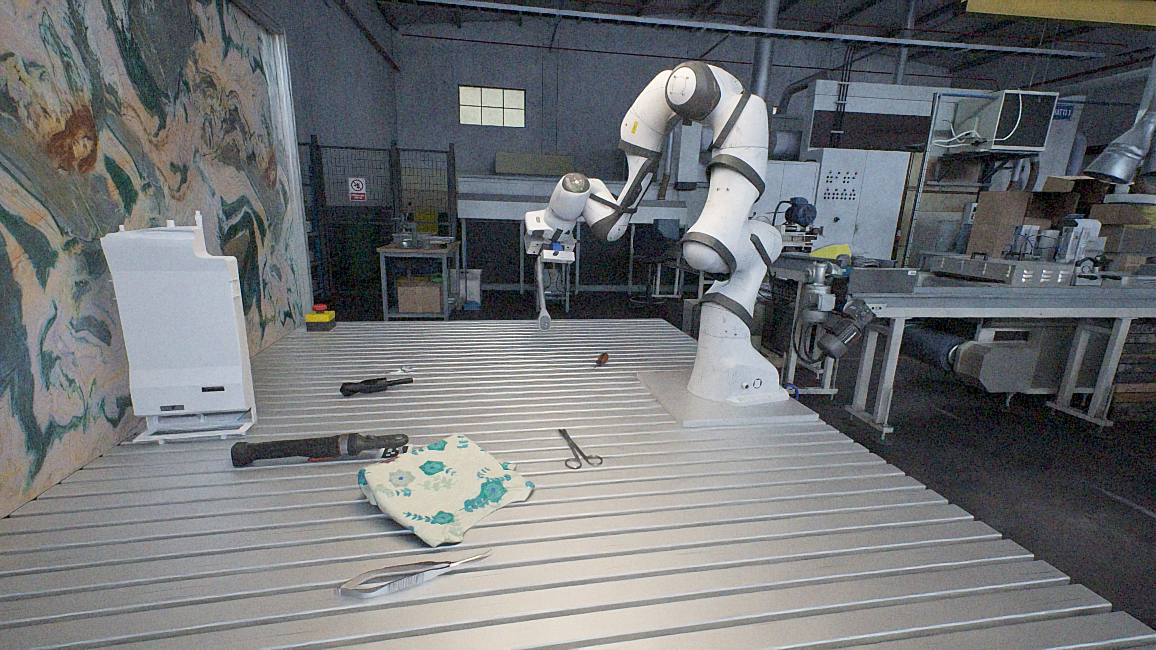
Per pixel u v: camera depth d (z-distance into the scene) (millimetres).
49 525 637
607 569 583
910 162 7482
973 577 597
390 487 671
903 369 4409
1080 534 2172
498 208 7148
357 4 9783
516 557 598
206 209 1111
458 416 990
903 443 2961
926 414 3414
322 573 564
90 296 788
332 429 915
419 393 1100
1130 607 1777
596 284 8011
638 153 1155
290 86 1531
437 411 1008
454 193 6704
